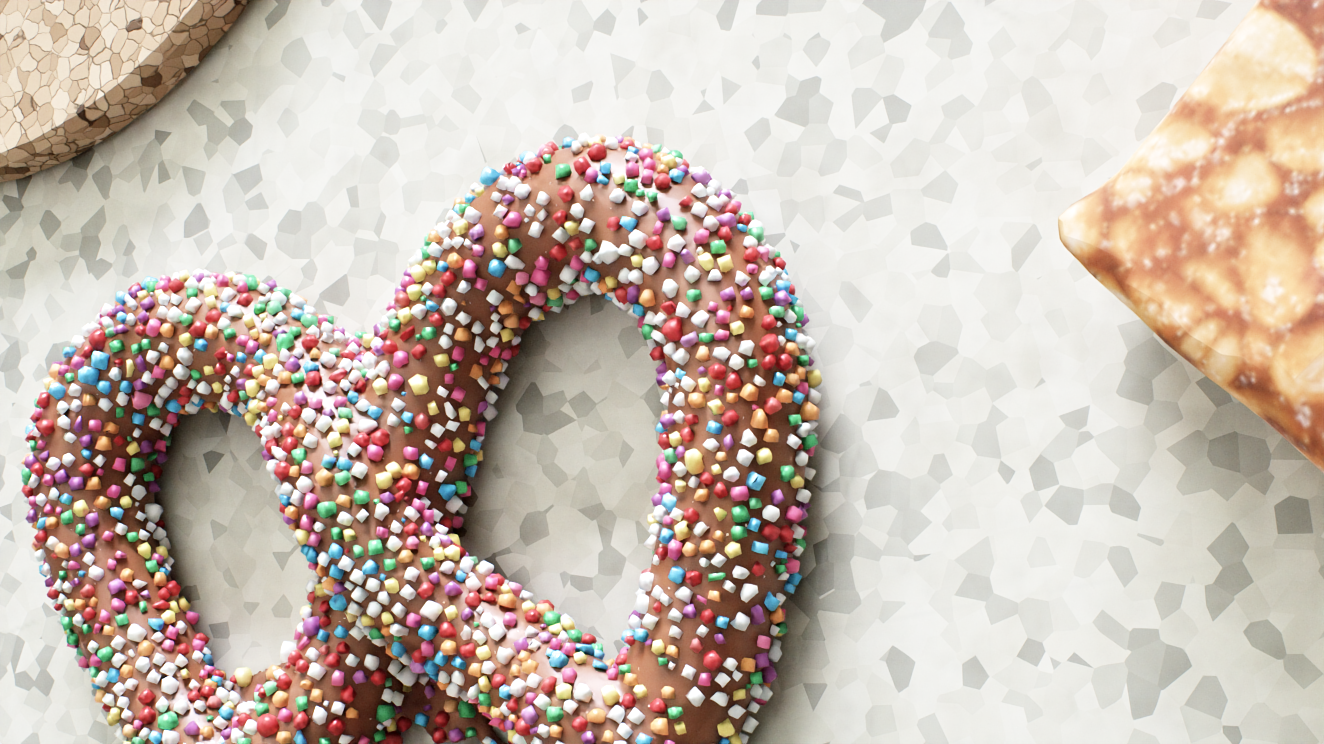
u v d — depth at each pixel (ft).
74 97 0.808
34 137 0.815
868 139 0.675
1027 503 0.635
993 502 0.640
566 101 0.730
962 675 0.637
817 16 0.690
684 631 0.642
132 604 0.752
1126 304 0.584
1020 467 0.638
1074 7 0.649
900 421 0.657
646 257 0.662
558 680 0.653
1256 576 0.601
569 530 0.707
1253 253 0.565
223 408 0.752
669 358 0.660
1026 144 0.651
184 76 0.807
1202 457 0.613
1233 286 0.566
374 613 0.683
